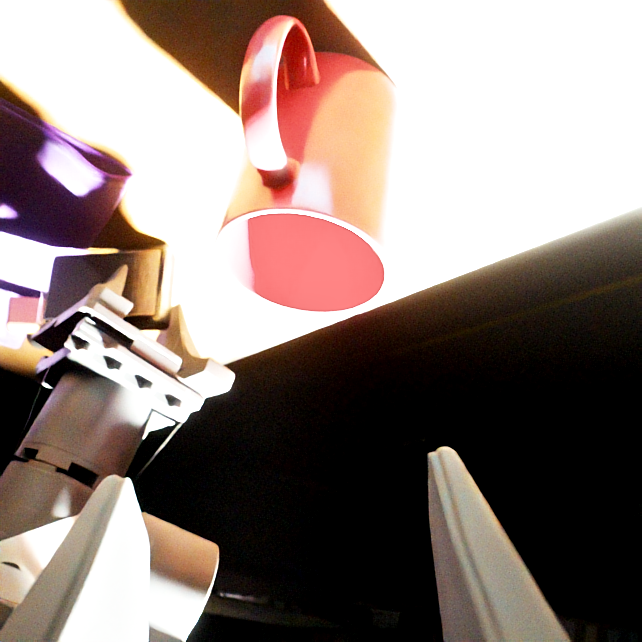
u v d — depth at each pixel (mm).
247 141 241
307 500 1589
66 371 356
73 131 367
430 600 1769
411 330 1985
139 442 359
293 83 284
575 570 2130
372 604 1921
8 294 552
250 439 1618
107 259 449
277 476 1579
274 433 1631
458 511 63
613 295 1675
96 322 334
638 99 295
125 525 70
